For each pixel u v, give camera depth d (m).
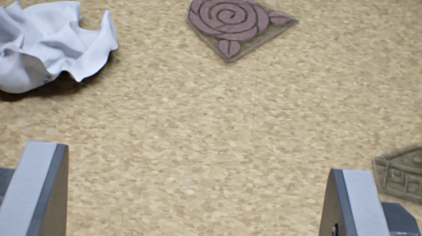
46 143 0.167
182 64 0.517
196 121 0.487
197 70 0.515
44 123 0.472
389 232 0.158
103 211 0.437
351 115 0.505
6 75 0.469
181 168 0.462
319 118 0.500
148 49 0.523
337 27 0.559
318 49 0.542
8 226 0.141
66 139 0.466
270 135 0.487
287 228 0.444
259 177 0.465
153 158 0.465
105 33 0.499
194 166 0.464
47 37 0.501
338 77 0.526
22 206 0.146
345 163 0.479
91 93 0.492
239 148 0.477
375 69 0.536
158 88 0.501
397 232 0.158
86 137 0.469
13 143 0.460
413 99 0.521
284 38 0.545
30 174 0.156
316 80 0.522
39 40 0.502
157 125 0.481
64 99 0.486
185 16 0.548
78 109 0.482
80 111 0.481
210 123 0.487
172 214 0.441
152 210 0.441
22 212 0.145
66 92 0.490
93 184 0.448
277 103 0.505
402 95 0.523
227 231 0.438
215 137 0.481
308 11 0.566
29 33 0.507
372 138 0.495
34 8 0.517
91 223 0.431
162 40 0.530
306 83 0.519
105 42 0.497
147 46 0.524
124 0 0.551
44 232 0.147
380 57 0.544
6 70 0.469
